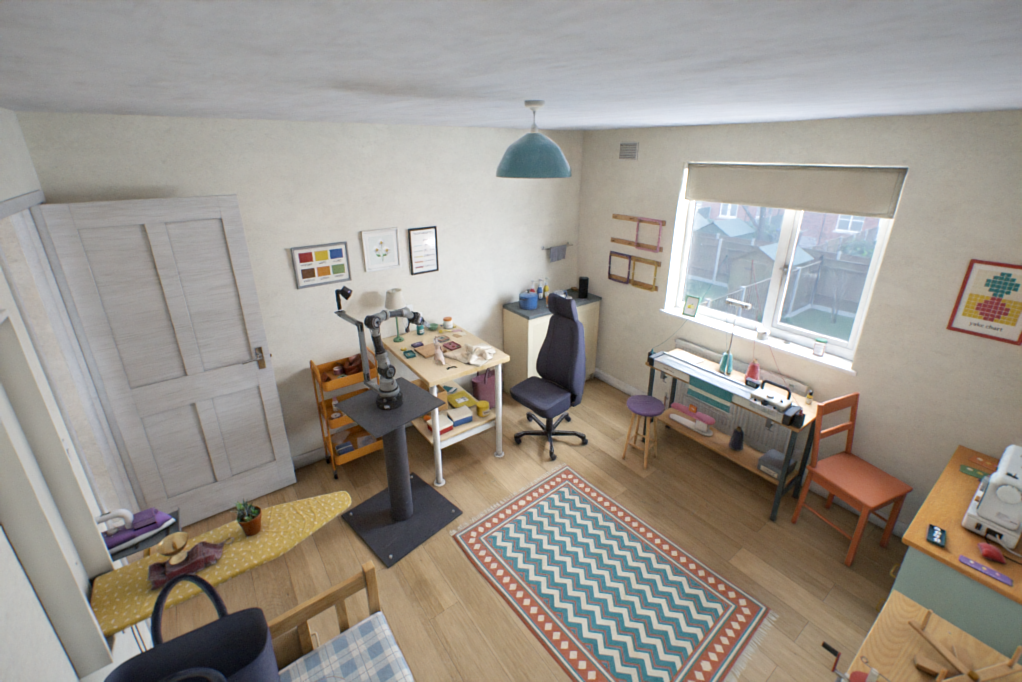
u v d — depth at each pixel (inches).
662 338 166.06
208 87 54.72
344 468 142.27
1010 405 95.72
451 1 23.16
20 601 47.25
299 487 134.26
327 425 131.08
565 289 194.86
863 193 110.22
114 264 97.05
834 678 85.63
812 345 130.66
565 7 24.15
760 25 27.68
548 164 68.17
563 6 23.98
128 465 109.82
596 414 171.20
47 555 50.20
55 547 50.44
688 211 153.75
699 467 142.57
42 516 48.98
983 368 97.93
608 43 32.32
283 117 104.73
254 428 124.45
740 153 129.99
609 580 104.75
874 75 46.32
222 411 118.26
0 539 46.48
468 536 116.76
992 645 71.57
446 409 149.39
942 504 85.27
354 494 131.51
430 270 151.58
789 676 85.96
